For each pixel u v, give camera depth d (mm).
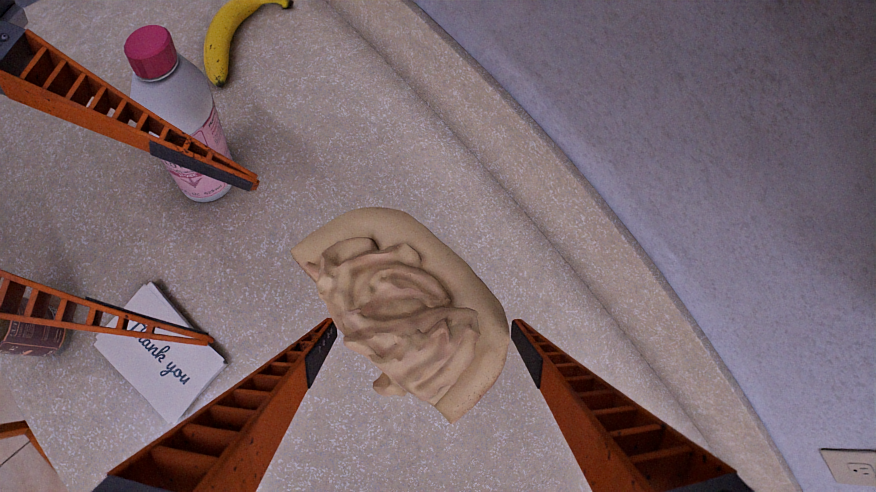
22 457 670
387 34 435
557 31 299
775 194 232
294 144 390
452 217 420
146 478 59
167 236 312
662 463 67
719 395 364
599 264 407
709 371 359
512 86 374
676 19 221
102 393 244
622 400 94
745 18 185
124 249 293
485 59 377
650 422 82
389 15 410
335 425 306
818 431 286
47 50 95
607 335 431
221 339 300
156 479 61
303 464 284
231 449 68
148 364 258
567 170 367
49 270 257
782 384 304
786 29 168
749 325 308
